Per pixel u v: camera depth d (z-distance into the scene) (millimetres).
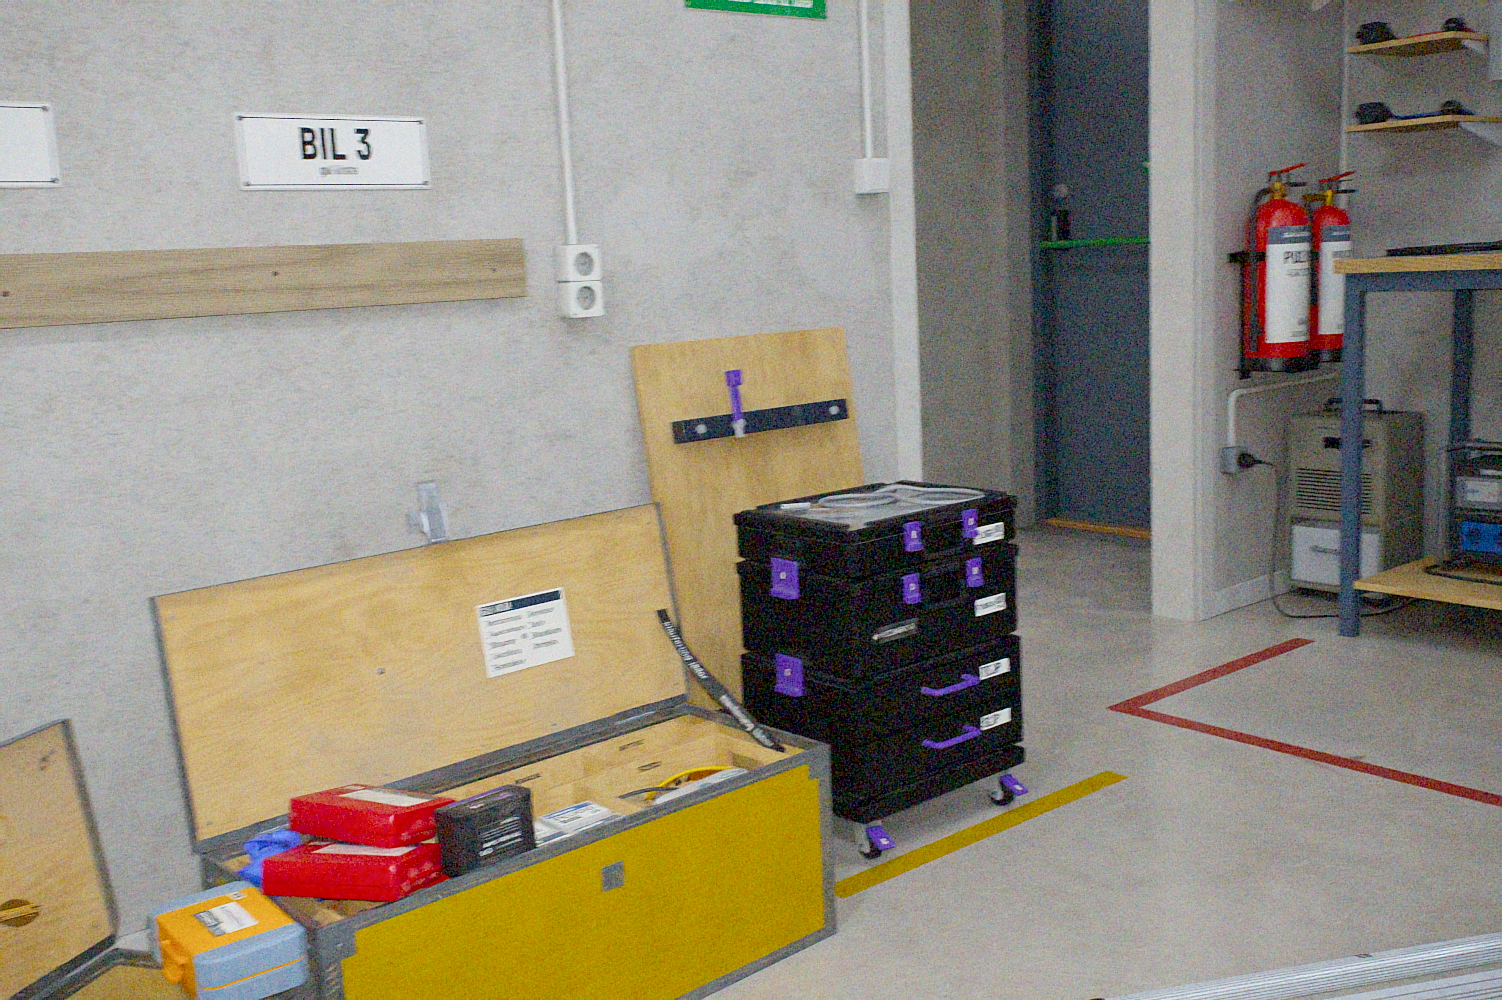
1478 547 3481
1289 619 3735
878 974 2010
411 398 2315
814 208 2815
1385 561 3759
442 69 2298
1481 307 3780
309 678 1923
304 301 2169
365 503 2281
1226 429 3775
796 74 2756
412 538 2338
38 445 1976
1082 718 3041
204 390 2109
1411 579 3504
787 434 2763
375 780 1970
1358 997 1754
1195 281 3630
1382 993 1761
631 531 2283
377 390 2277
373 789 1851
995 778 2576
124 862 2099
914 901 2228
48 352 1974
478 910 1717
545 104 2421
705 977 1970
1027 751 2859
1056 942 2077
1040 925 2131
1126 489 4933
